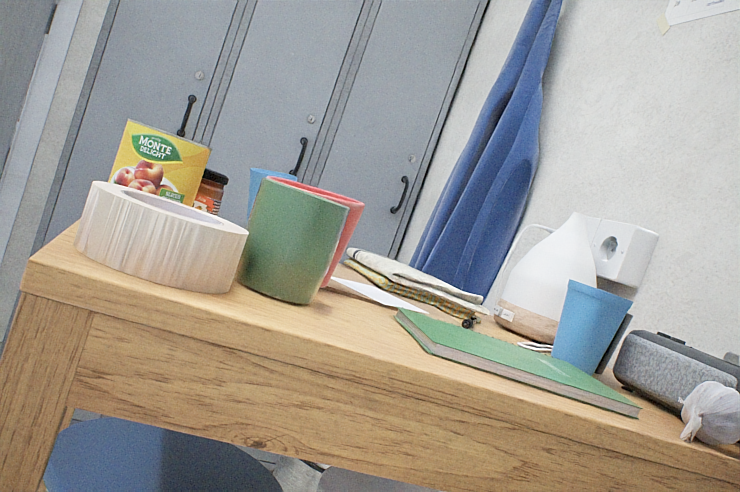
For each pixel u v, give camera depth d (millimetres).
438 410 504
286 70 1719
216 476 858
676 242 927
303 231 551
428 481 512
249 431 467
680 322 877
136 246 457
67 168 1623
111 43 1601
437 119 1850
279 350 460
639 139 1069
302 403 474
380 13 1757
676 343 740
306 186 747
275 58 1707
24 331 416
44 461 433
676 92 1022
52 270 412
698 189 919
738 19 948
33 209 2032
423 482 511
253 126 1721
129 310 429
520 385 569
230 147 1715
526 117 1312
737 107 899
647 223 993
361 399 485
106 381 435
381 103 1799
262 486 876
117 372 436
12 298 2060
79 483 730
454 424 509
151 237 457
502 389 524
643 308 947
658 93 1061
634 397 746
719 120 922
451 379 499
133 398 442
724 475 585
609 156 1129
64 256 444
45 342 420
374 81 1784
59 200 1630
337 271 908
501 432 521
